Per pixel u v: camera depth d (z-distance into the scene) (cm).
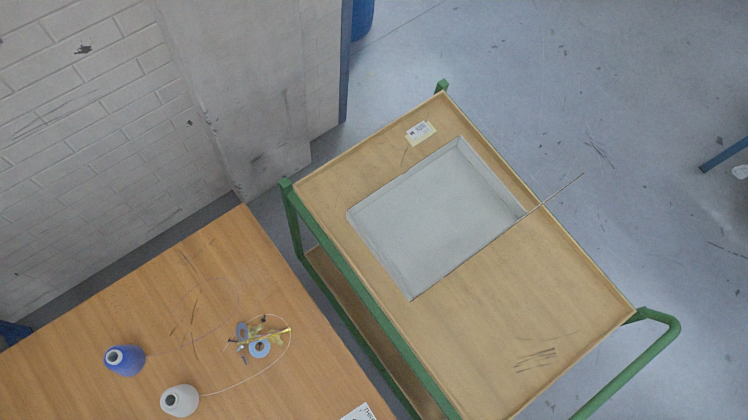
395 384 191.1
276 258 131.1
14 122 126.9
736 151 225.4
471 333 132.1
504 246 140.2
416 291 134.5
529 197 144.9
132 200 186.0
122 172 169.2
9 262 170.7
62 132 139.1
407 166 146.1
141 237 211.7
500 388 128.2
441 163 146.8
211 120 159.7
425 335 131.2
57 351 120.7
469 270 137.4
